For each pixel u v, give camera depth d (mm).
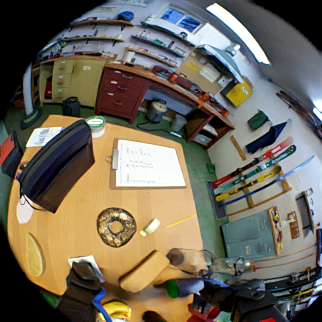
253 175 1379
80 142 175
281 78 746
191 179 1682
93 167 287
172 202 405
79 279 55
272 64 629
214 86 1564
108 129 388
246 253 979
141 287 155
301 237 597
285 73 548
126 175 347
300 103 688
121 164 354
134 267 211
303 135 768
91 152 246
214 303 96
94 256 166
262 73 1131
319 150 543
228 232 1310
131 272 180
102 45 468
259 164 1431
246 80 1254
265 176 1248
